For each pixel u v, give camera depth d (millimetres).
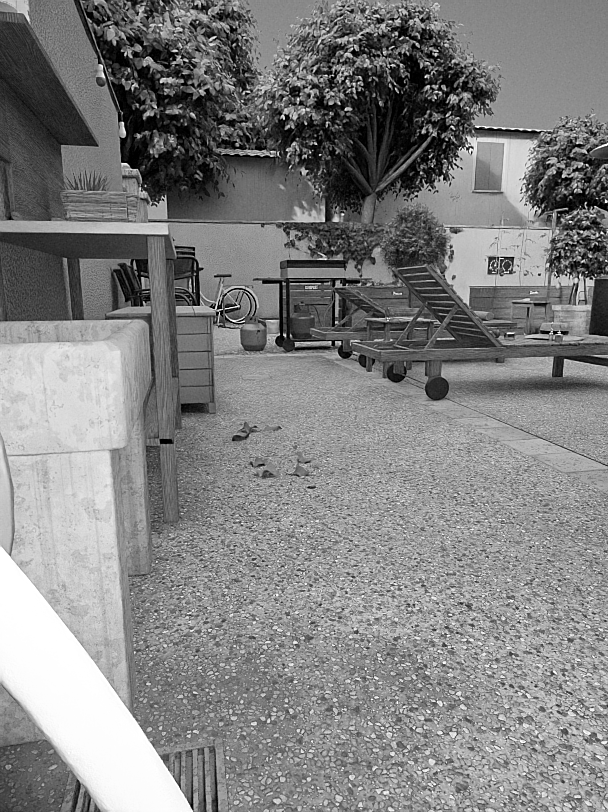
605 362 3709
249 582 1277
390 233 6086
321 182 15581
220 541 1485
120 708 124
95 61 3740
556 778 763
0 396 705
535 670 979
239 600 1203
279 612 1158
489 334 3408
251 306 11009
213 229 10899
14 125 1704
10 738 815
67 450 736
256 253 11165
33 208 1878
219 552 1423
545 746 817
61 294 2385
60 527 765
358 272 11650
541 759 794
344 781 760
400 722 863
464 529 1553
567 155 14119
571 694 921
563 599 1202
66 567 779
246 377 4242
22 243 1663
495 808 720
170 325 2568
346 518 1631
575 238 6548
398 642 1058
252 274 11232
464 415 2947
